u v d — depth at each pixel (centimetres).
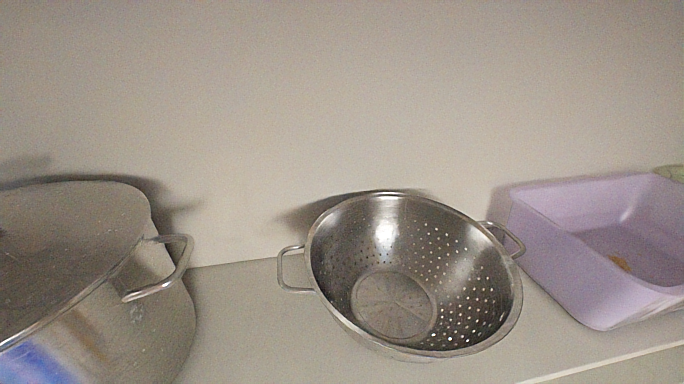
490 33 31.5
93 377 20.3
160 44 25.8
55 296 17.0
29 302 16.4
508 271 28.1
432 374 30.1
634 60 37.7
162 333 26.2
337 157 36.8
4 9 22.4
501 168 44.3
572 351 32.5
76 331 18.4
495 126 39.3
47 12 23.0
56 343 17.5
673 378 56.4
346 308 33.6
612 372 57.3
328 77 30.7
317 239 33.4
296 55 28.7
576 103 39.9
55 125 27.9
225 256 43.0
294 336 33.6
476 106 36.7
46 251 18.8
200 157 32.9
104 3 23.4
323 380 29.4
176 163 32.8
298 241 44.4
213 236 40.2
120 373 22.3
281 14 26.4
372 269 40.4
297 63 29.2
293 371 30.2
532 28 32.2
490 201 48.4
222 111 30.4
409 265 40.2
